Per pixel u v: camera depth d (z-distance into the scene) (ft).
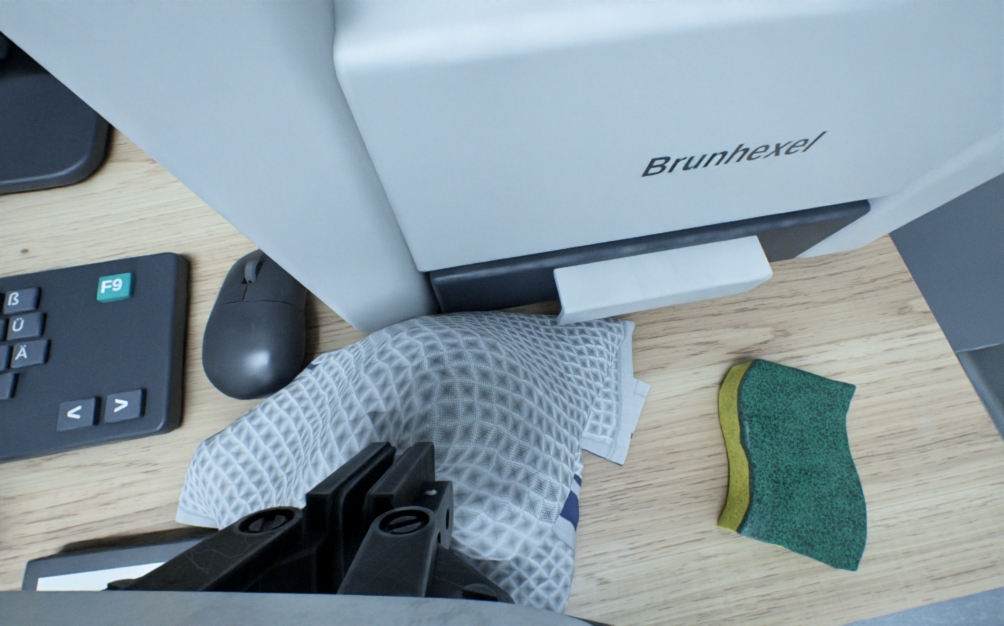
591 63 0.316
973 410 0.838
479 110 0.340
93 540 0.746
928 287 1.068
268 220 0.409
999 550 0.757
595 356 0.737
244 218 0.399
